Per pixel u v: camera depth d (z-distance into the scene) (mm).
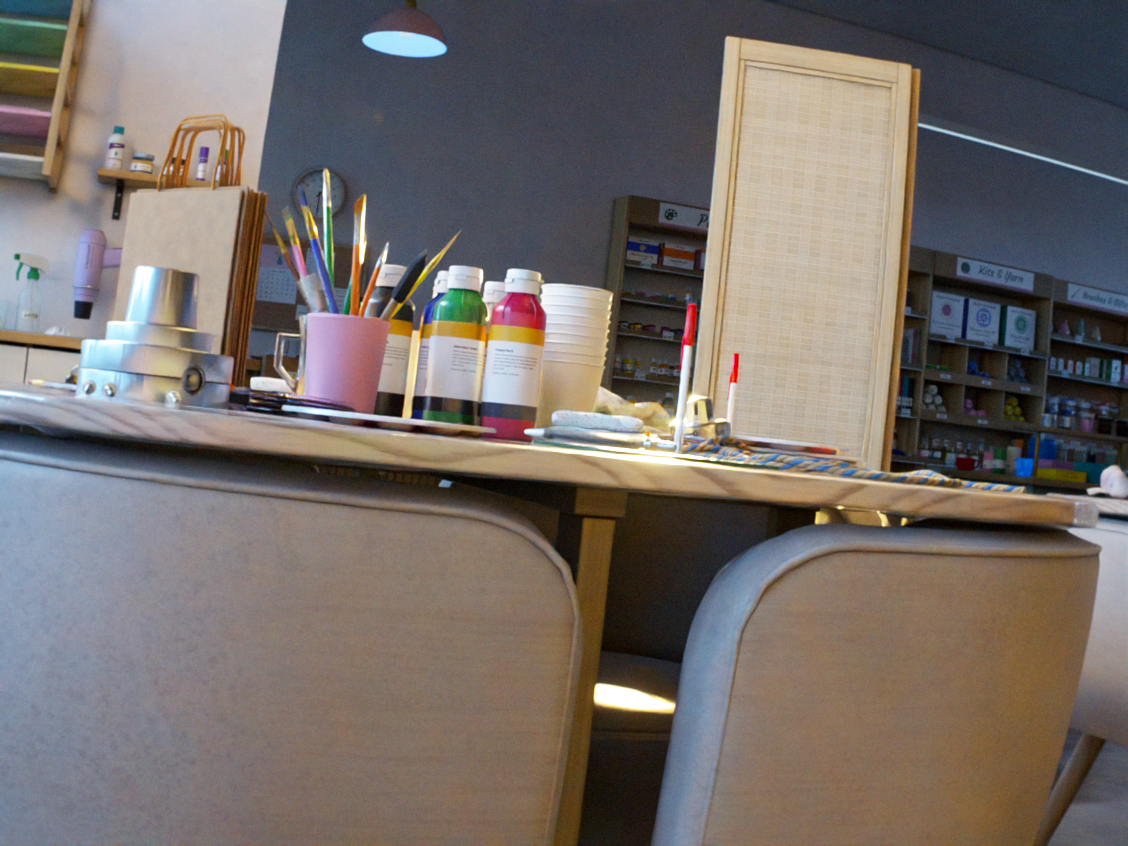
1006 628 888
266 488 734
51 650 728
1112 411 8556
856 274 2879
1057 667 941
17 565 731
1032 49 7794
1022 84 8328
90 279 3103
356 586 752
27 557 730
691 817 825
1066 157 7101
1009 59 8078
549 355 1372
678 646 1799
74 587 725
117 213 3216
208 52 3285
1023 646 900
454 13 7071
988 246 8233
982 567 875
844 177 2882
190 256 1245
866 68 2881
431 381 1265
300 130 6815
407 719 769
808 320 2873
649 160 7455
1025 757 928
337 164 6884
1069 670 965
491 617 782
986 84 8227
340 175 6890
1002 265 7899
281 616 738
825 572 830
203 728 732
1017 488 1096
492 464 773
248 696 736
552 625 797
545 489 962
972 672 877
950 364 7998
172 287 997
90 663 726
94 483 725
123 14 3207
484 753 788
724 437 1197
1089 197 8524
